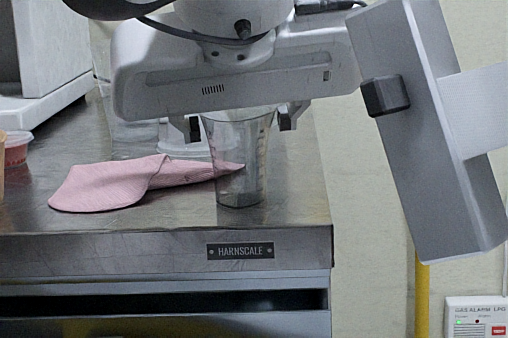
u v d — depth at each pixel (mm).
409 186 254
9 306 681
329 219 615
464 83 245
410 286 1449
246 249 612
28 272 626
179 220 629
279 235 609
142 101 588
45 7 1021
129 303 676
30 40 969
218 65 559
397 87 244
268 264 616
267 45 566
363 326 1475
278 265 616
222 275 653
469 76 245
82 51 1196
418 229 255
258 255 613
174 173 734
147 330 669
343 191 1405
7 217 657
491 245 245
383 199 1406
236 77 584
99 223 630
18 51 973
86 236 615
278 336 666
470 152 244
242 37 505
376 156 1385
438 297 1453
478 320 1425
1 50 1137
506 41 1322
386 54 251
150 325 667
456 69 259
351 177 1397
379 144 1379
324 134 1378
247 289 679
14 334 674
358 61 258
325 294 671
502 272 1435
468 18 1314
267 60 579
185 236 612
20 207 683
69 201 680
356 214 1415
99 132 981
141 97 584
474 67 1336
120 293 685
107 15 428
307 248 611
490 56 1330
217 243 612
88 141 932
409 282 1447
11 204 693
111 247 617
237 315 662
